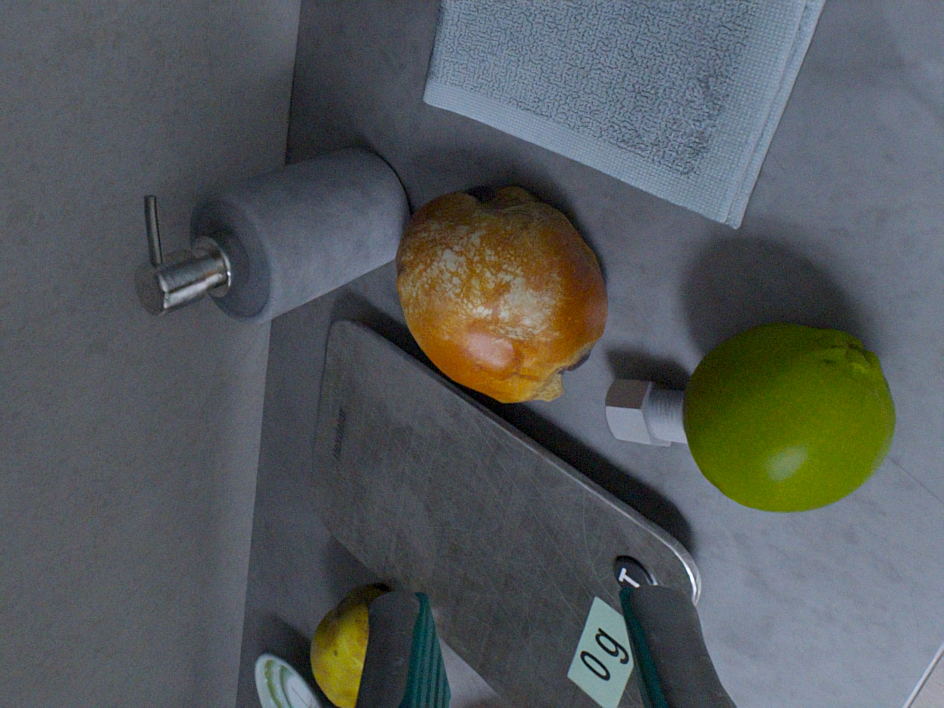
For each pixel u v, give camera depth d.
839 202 0.293
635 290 0.362
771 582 0.343
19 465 0.482
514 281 0.352
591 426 0.395
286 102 0.515
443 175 0.432
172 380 0.542
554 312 0.349
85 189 0.440
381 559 0.516
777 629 0.345
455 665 0.510
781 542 0.336
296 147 0.520
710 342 0.341
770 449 0.272
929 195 0.273
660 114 0.327
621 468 0.387
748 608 0.353
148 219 0.388
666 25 0.318
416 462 0.471
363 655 0.501
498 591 0.442
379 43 0.447
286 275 0.400
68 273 0.453
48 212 0.430
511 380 0.370
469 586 0.459
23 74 0.392
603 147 0.348
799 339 0.281
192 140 0.476
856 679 0.325
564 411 0.405
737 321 0.330
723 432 0.283
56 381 0.477
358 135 0.475
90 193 0.443
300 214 0.412
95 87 0.420
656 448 0.371
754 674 0.358
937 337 0.280
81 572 0.554
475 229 0.370
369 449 0.501
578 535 0.393
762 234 0.316
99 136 0.433
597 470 0.398
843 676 0.328
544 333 0.352
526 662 0.438
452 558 0.465
